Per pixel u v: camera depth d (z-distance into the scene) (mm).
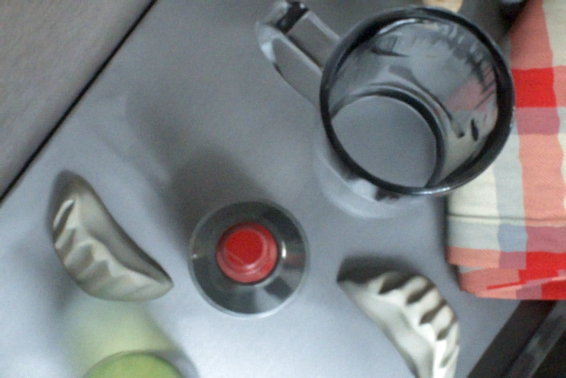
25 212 518
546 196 484
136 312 513
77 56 489
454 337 493
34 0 399
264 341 512
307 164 521
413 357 496
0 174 503
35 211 518
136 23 539
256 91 525
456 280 515
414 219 518
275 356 511
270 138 522
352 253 516
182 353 511
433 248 517
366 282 493
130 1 506
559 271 489
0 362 511
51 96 494
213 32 528
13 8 386
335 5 529
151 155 521
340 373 511
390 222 518
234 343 512
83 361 511
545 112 480
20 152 508
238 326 513
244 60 526
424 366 492
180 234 517
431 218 518
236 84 525
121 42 538
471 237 494
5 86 432
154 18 528
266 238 384
